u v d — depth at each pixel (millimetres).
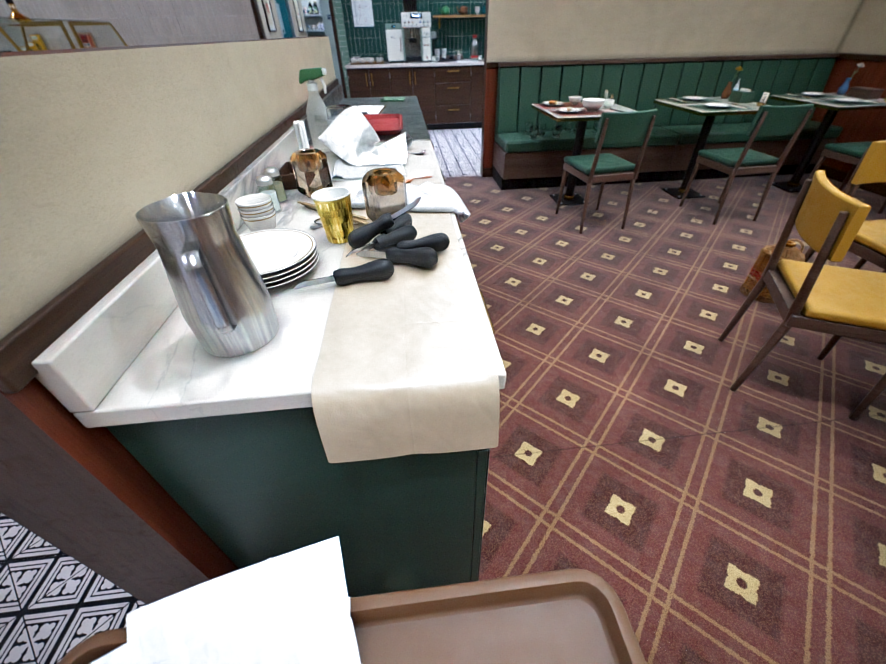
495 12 3322
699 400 1638
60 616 1063
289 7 7404
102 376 462
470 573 952
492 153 4048
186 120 741
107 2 5332
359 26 5785
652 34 3547
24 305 408
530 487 1339
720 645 989
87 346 444
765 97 3016
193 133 762
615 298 2265
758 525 1225
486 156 4060
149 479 568
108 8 5371
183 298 461
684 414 1580
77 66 500
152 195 626
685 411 1592
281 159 1190
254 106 1089
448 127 6248
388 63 5671
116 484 508
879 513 1249
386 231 763
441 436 508
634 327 2043
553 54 3559
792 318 1401
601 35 3509
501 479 1365
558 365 1822
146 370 501
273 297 635
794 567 1129
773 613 1041
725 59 3654
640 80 3683
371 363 499
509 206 3473
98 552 592
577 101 3199
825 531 1207
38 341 406
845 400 1625
